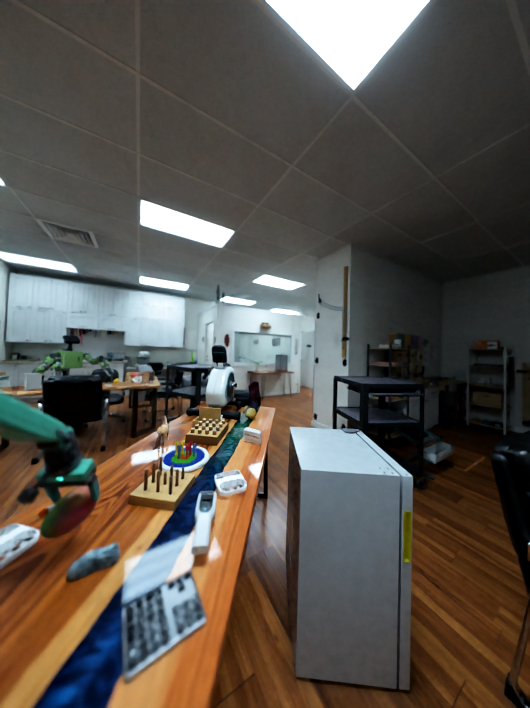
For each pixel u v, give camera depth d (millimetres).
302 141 1658
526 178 1930
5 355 4602
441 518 1714
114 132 1636
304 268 4211
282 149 1730
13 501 1742
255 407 2053
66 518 543
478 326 4234
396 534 838
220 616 456
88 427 3332
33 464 2277
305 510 861
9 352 4739
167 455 1084
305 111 1450
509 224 2605
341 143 1664
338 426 3237
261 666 881
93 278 5313
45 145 1764
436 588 1198
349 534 849
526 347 3699
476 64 1188
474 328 4283
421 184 2037
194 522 698
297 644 849
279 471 2300
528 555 817
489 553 1422
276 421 3904
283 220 2677
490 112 1419
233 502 795
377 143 1654
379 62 1186
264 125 1549
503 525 1663
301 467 879
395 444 3084
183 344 6412
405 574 833
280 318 6257
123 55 1200
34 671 371
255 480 932
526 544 832
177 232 3029
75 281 5414
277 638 968
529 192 2092
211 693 362
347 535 849
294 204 2376
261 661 895
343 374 3197
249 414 1707
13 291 4587
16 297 4615
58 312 4954
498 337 3992
